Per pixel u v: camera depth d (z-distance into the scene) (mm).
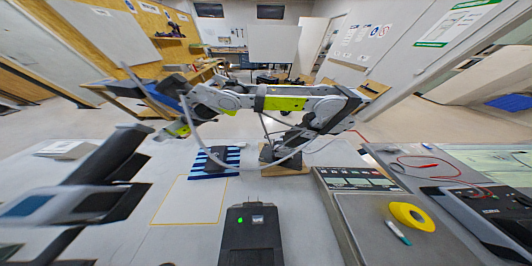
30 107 2231
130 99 2595
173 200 381
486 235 303
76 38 929
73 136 1613
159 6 1701
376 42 1771
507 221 287
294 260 282
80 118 1966
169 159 509
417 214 278
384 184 383
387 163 513
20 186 408
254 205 296
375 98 1781
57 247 120
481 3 935
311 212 362
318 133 232
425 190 407
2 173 444
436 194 383
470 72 2264
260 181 438
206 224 333
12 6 1530
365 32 1952
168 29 1873
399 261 233
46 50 1777
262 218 262
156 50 1599
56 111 2132
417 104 2657
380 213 297
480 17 939
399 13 1483
